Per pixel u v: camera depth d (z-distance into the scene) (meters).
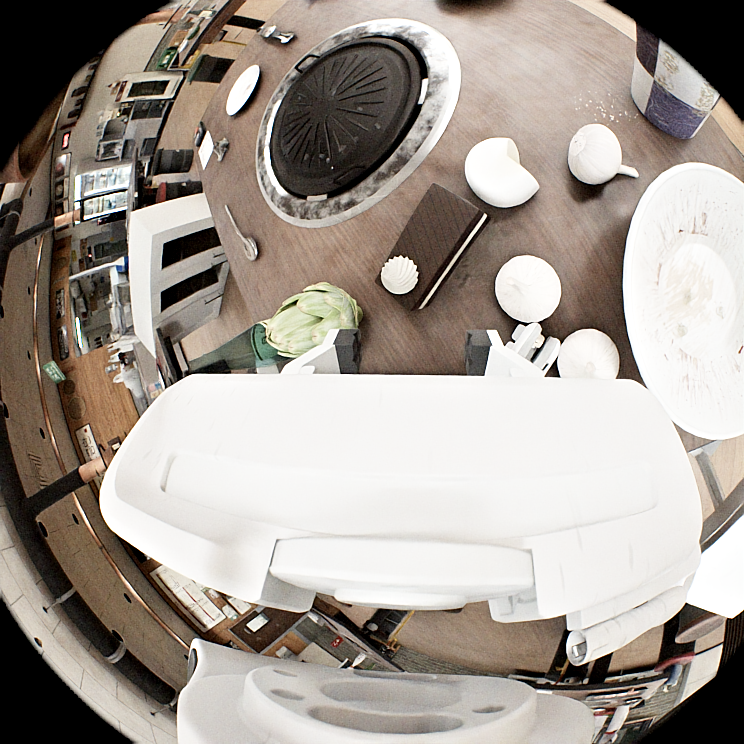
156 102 1.683
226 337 2.281
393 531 0.053
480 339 0.119
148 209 0.977
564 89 0.108
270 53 0.223
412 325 0.316
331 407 0.079
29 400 1.230
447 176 0.223
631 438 0.060
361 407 0.078
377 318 0.341
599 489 0.053
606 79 0.070
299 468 0.064
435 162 0.222
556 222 0.187
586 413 0.070
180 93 1.652
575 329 0.214
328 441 0.070
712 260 0.093
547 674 0.888
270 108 0.289
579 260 0.189
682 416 0.117
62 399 2.495
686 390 0.124
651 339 0.135
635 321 0.126
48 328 2.292
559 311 0.218
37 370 1.592
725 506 0.123
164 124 2.209
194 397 0.085
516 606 0.053
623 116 0.090
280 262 0.410
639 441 0.059
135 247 1.038
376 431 0.071
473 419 0.072
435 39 0.128
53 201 1.436
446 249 0.219
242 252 0.467
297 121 0.274
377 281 0.272
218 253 1.606
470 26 0.097
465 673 2.389
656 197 0.084
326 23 0.149
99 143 1.364
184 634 2.253
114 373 3.489
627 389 0.075
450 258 0.230
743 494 0.095
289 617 4.203
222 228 0.488
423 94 0.188
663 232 0.107
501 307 0.250
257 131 0.329
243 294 0.512
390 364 0.356
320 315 0.267
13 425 0.737
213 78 0.938
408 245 0.238
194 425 0.075
